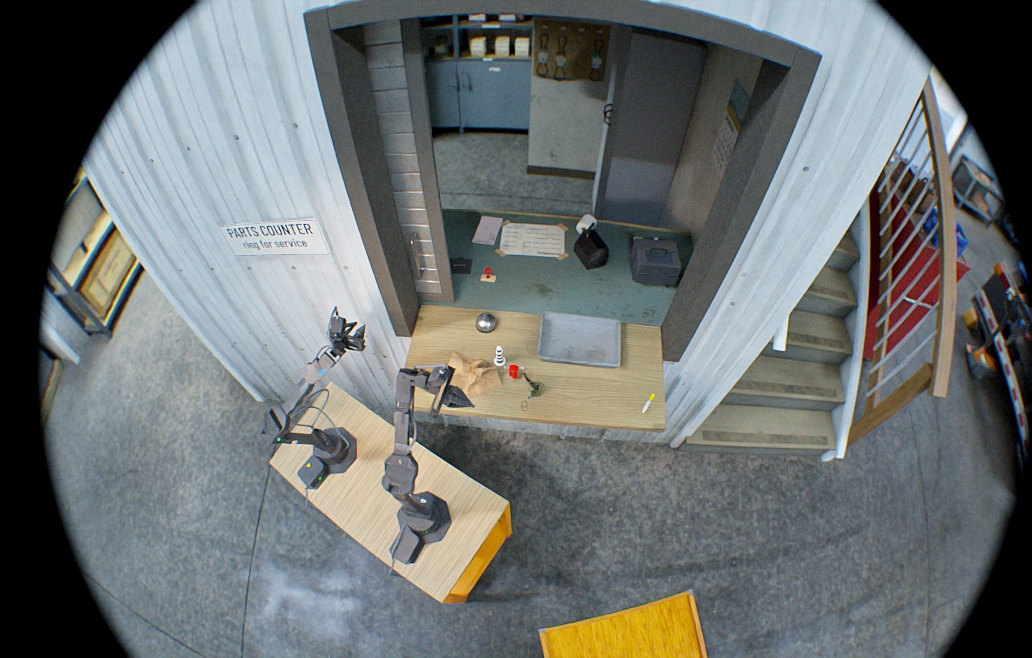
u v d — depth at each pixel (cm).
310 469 165.9
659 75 194.4
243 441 251.5
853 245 229.9
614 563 229.8
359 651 197.0
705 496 249.1
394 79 101.0
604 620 146.5
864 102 71.9
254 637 190.7
